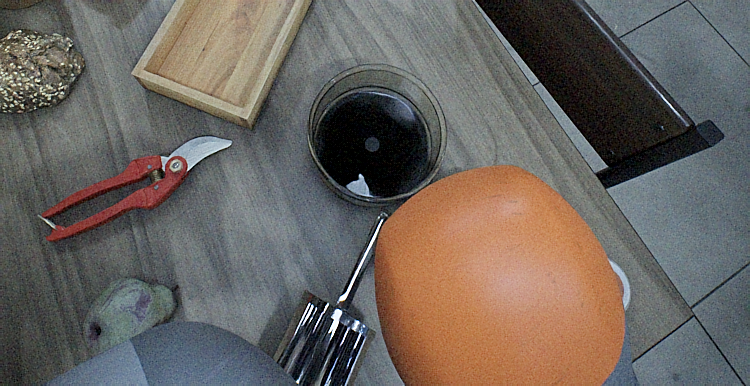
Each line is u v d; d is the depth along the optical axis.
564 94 0.741
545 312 0.241
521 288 0.241
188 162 0.642
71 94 0.687
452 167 0.668
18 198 0.626
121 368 0.213
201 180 0.646
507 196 0.265
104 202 0.629
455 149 0.679
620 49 0.612
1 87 0.650
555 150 0.685
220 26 0.730
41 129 0.665
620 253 0.631
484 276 0.243
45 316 0.573
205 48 0.715
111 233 0.614
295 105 0.695
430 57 0.737
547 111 0.709
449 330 0.243
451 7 0.775
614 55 0.618
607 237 0.639
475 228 0.254
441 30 0.757
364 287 0.601
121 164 0.650
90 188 0.620
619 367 0.261
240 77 0.698
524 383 0.243
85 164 0.648
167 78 0.693
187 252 0.609
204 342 0.225
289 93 0.702
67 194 0.631
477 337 0.240
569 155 0.682
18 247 0.602
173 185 0.626
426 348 0.249
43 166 0.644
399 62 0.731
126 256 0.604
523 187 0.270
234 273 0.601
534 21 0.726
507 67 0.735
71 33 0.727
